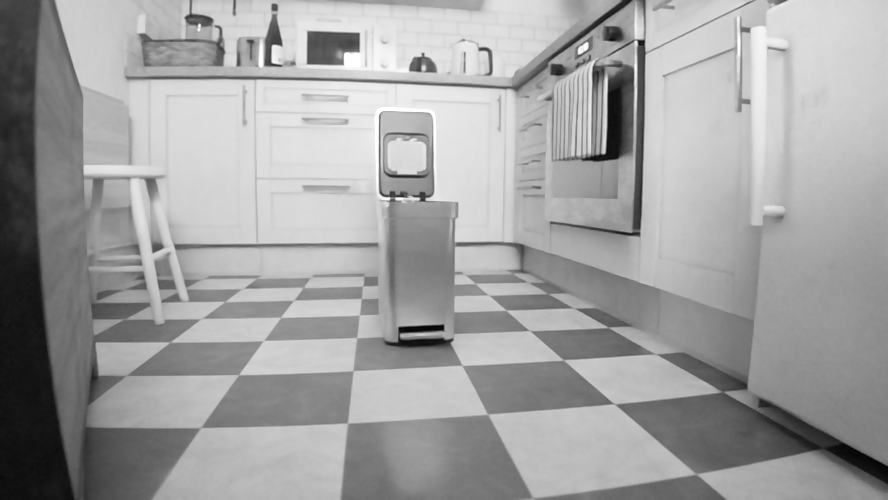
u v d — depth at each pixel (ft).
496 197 7.127
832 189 1.929
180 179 6.395
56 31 1.398
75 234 2.093
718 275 2.901
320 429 2.340
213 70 6.193
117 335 3.752
